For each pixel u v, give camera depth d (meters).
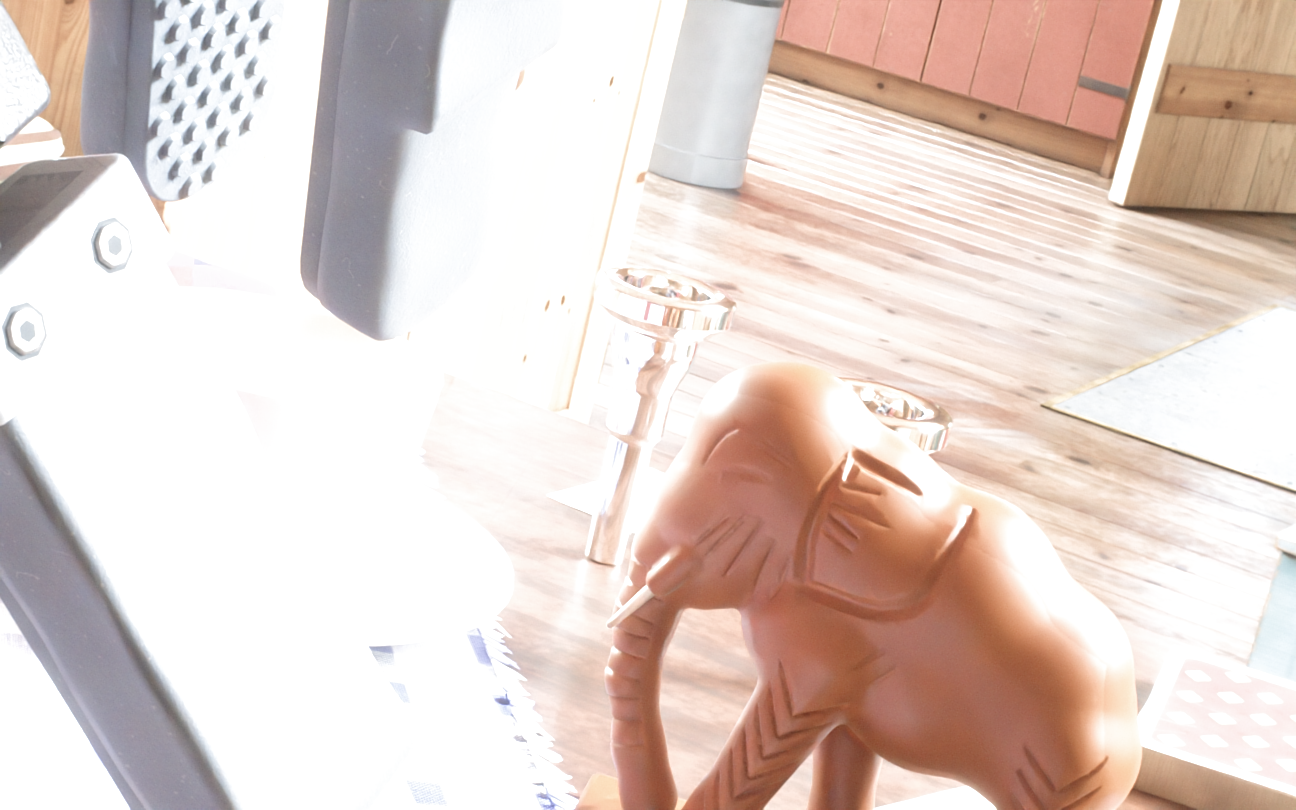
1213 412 4.458
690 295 0.822
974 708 0.583
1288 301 5.447
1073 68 6.281
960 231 5.382
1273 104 6.169
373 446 0.704
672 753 0.707
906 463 0.585
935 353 4.432
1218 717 0.784
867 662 0.585
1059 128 6.373
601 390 3.820
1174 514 3.872
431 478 0.864
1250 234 6.041
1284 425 4.481
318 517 0.704
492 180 0.344
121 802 0.612
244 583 0.284
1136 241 5.681
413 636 0.693
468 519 0.781
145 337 0.274
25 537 0.269
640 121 3.168
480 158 0.339
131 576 0.273
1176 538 3.765
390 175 0.324
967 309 4.771
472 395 0.958
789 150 5.776
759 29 5.192
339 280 0.336
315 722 0.292
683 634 0.787
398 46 0.311
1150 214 6.003
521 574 0.804
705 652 0.778
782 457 0.579
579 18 2.979
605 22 3.033
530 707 0.714
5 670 0.663
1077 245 5.511
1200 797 0.749
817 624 0.585
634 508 0.825
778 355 4.205
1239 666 0.869
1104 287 5.189
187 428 0.278
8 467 0.264
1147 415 4.345
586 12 2.988
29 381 0.261
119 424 0.271
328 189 0.330
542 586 0.798
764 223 5.057
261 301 0.762
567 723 0.710
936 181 5.816
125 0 0.333
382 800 0.305
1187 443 4.238
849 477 0.581
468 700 0.707
